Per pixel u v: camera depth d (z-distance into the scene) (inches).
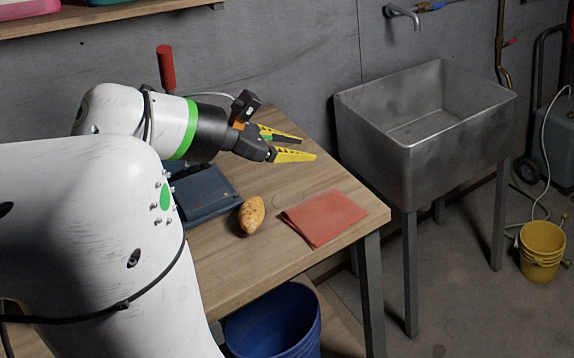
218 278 37.63
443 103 82.38
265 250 40.33
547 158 100.00
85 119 26.98
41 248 11.65
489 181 104.59
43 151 12.55
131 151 13.14
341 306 75.56
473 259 84.90
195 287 16.13
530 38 97.98
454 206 97.02
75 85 46.90
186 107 30.58
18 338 32.64
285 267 38.87
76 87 47.01
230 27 55.42
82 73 46.98
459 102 79.03
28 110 44.99
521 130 107.28
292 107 64.59
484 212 95.78
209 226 42.53
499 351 69.73
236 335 53.09
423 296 77.64
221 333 36.16
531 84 103.93
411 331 70.11
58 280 12.09
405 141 74.02
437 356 68.71
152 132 27.76
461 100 78.49
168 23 50.80
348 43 67.48
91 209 12.03
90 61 47.11
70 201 11.86
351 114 63.42
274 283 38.59
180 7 43.97
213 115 31.85
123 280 13.06
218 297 36.09
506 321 74.14
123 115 27.49
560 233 82.09
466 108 78.11
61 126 47.20
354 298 76.82
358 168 66.53
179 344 15.47
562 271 83.24
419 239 88.67
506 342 71.02
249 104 33.27
